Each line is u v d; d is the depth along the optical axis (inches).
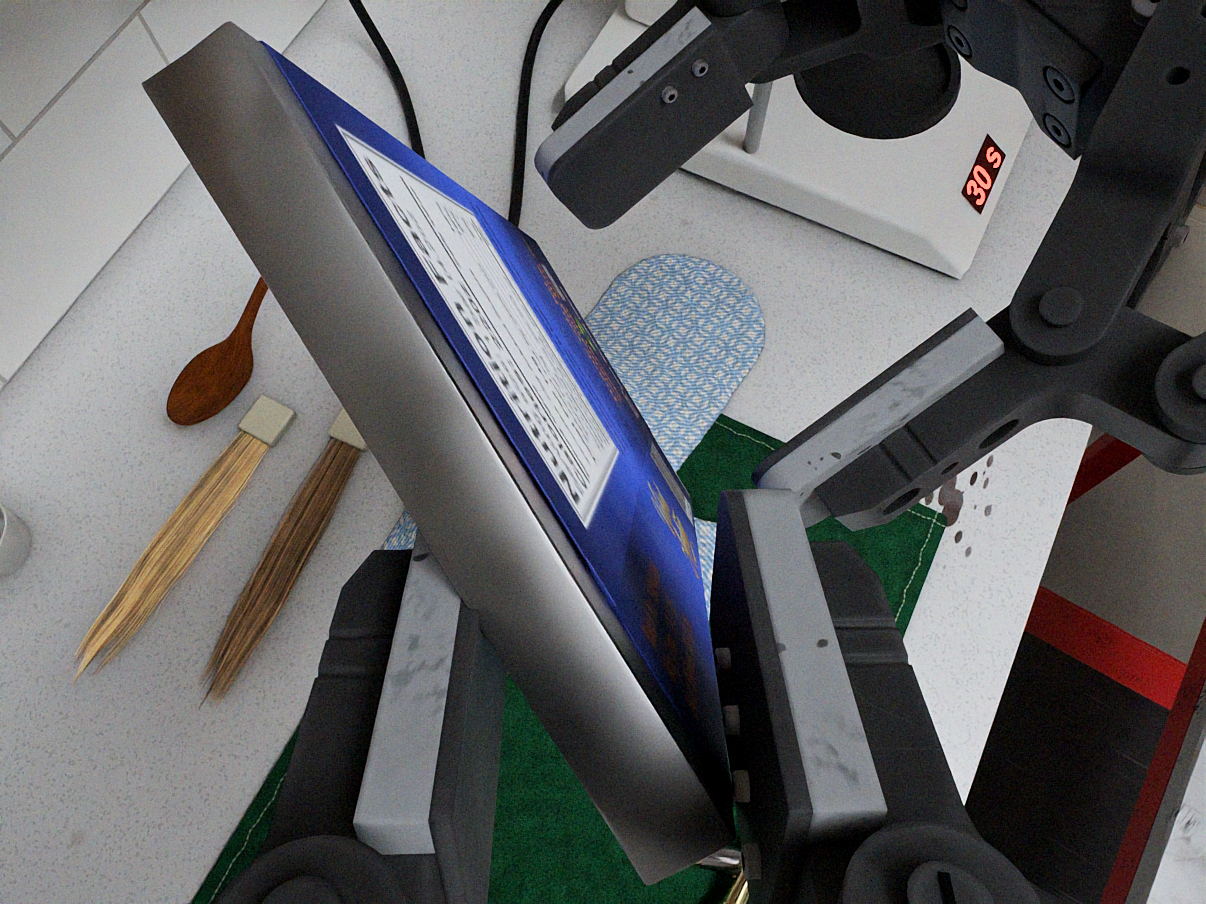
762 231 22.17
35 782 17.57
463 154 23.11
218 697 18.14
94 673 18.33
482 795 3.00
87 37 18.84
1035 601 46.50
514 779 17.38
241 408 20.50
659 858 3.07
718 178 22.22
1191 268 63.91
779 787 2.52
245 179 2.87
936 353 4.74
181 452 20.12
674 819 3.05
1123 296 4.38
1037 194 22.51
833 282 21.61
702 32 5.79
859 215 21.00
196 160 2.87
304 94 3.14
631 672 2.99
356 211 2.95
